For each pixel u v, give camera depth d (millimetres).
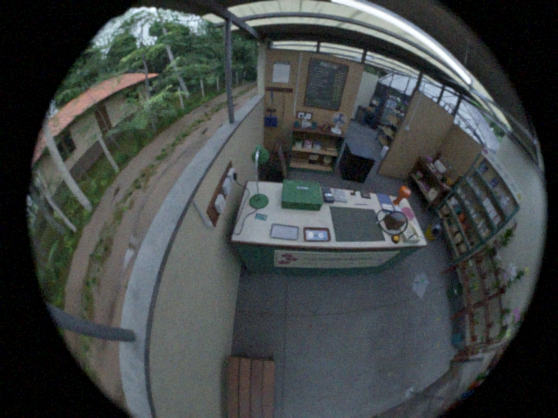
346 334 1277
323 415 586
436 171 2294
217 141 913
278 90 1938
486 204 1043
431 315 1277
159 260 408
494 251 786
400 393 589
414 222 1178
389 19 167
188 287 586
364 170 2615
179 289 510
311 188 1185
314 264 1277
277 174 2787
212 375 587
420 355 918
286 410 657
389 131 3745
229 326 1150
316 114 2256
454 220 1862
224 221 1107
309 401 746
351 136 4406
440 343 930
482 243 1164
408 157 2676
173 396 179
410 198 2797
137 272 359
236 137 1157
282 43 1891
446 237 2144
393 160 2809
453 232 1801
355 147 2614
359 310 1452
